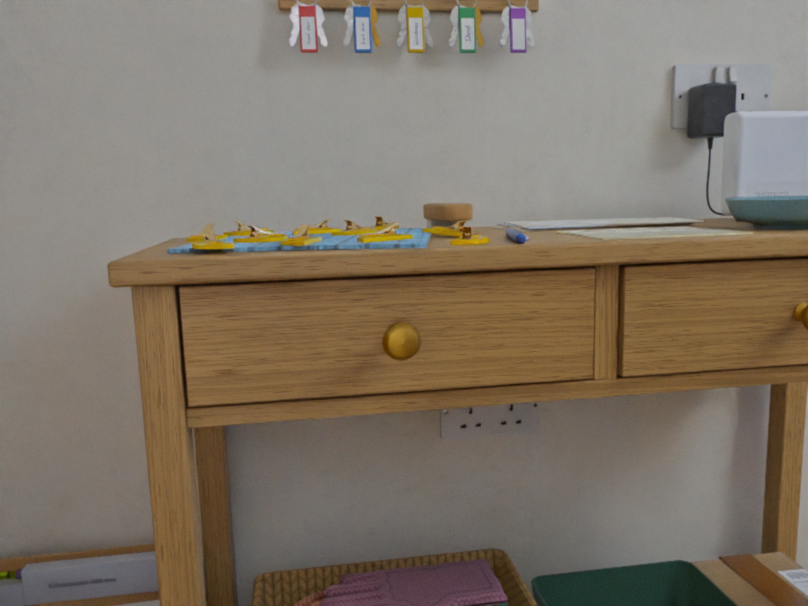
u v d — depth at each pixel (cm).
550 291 66.1
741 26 98.7
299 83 90.7
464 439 101.8
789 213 71.4
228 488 93.5
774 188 86.7
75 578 88.1
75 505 94.7
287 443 97.9
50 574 87.5
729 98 94.5
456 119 94.5
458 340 65.5
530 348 66.7
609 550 108.4
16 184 87.4
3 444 92.0
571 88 96.3
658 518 108.8
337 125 92.3
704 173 101.2
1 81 85.4
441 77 93.4
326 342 63.6
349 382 64.5
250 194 91.9
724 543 111.4
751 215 74.1
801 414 103.2
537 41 94.6
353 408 65.6
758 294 69.5
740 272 68.9
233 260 59.9
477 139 95.4
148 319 60.7
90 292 90.7
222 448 90.7
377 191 94.4
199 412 63.4
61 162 87.8
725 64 98.1
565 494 105.7
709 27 98.0
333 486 99.9
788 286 69.9
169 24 87.3
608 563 108.7
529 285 65.7
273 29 89.2
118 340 92.2
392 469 100.8
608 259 65.1
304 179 92.7
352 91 91.9
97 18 85.9
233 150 90.7
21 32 84.9
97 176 88.7
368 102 92.4
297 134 91.7
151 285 59.4
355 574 87.5
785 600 91.9
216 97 89.4
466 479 102.9
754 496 110.9
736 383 71.4
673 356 69.2
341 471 99.7
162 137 89.2
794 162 86.6
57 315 90.5
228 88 89.5
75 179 88.3
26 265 89.0
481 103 94.7
